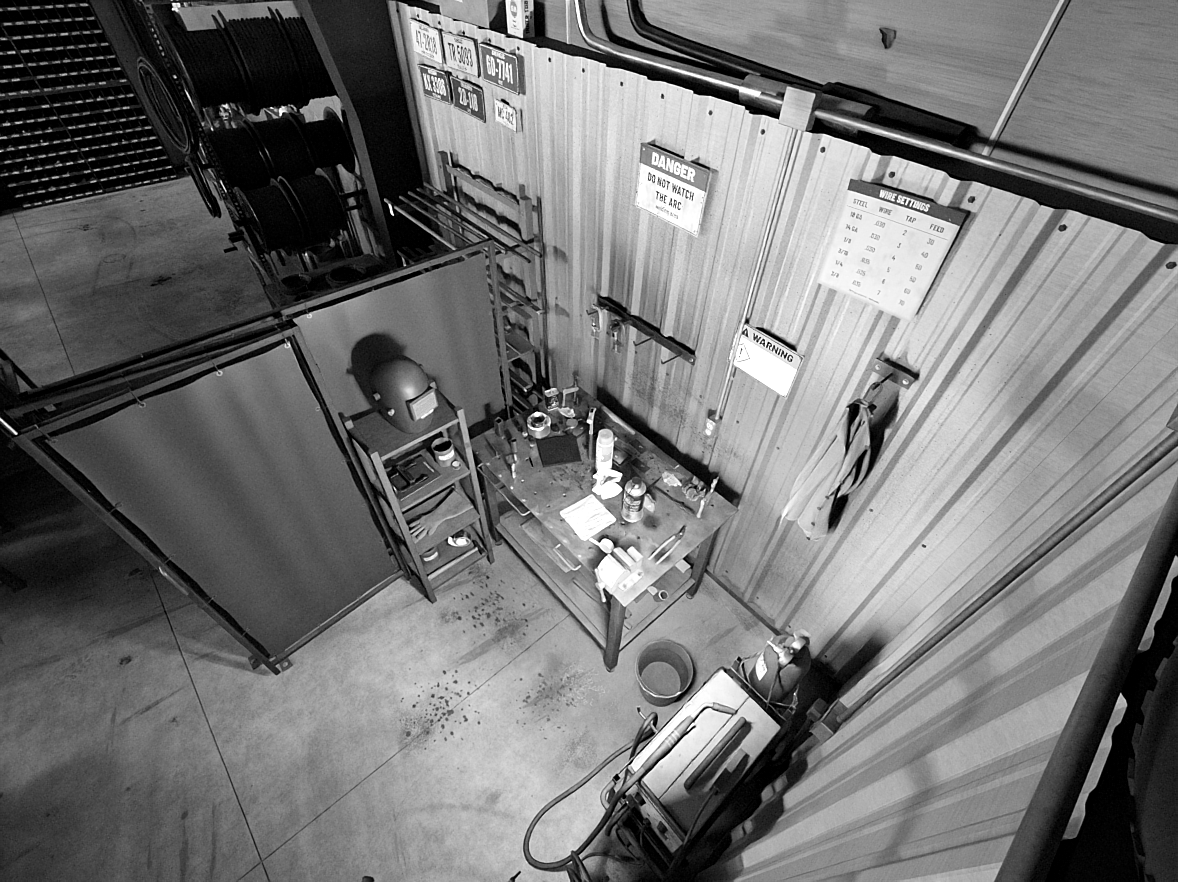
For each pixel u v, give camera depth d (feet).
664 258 7.758
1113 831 1.408
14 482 11.806
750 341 7.168
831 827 3.460
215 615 7.427
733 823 8.036
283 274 18.187
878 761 3.700
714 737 5.982
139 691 8.968
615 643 8.550
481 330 8.607
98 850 7.522
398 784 8.207
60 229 19.711
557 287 10.196
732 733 5.843
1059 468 5.107
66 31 19.072
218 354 5.692
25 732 8.487
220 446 6.215
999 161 4.308
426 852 7.653
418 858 7.603
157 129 22.562
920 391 5.801
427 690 9.163
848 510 7.312
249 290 17.429
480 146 9.860
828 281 5.930
